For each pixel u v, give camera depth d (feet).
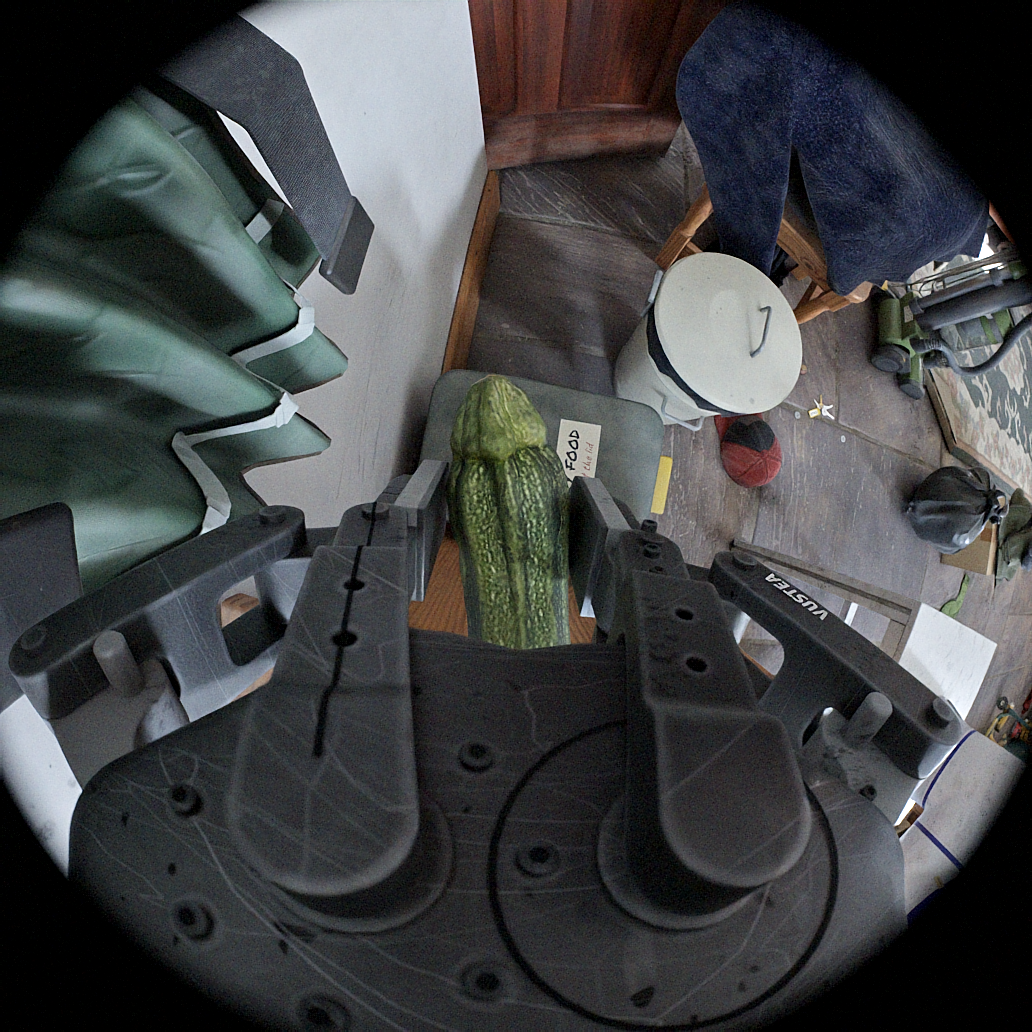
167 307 0.349
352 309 1.185
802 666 0.164
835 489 3.266
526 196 3.054
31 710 0.223
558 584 0.325
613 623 0.196
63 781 0.241
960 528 2.342
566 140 2.637
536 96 2.016
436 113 1.197
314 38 0.367
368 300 1.285
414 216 1.441
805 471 3.259
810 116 0.800
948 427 2.968
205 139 0.238
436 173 1.498
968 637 1.200
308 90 0.238
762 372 1.753
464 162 1.848
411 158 1.181
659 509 2.010
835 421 3.204
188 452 0.448
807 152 0.978
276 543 0.196
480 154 2.120
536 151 2.774
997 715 3.380
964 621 3.376
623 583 0.193
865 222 1.071
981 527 2.251
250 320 0.464
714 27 0.645
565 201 3.052
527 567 0.313
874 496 3.255
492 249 3.123
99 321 0.169
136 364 0.257
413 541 0.257
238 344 0.511
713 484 3.294
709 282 1.711
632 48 1.435
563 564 0.332
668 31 1.196
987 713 3.589
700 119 1.292
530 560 0.315
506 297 3.173
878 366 3.024
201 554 0.165
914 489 3.228
